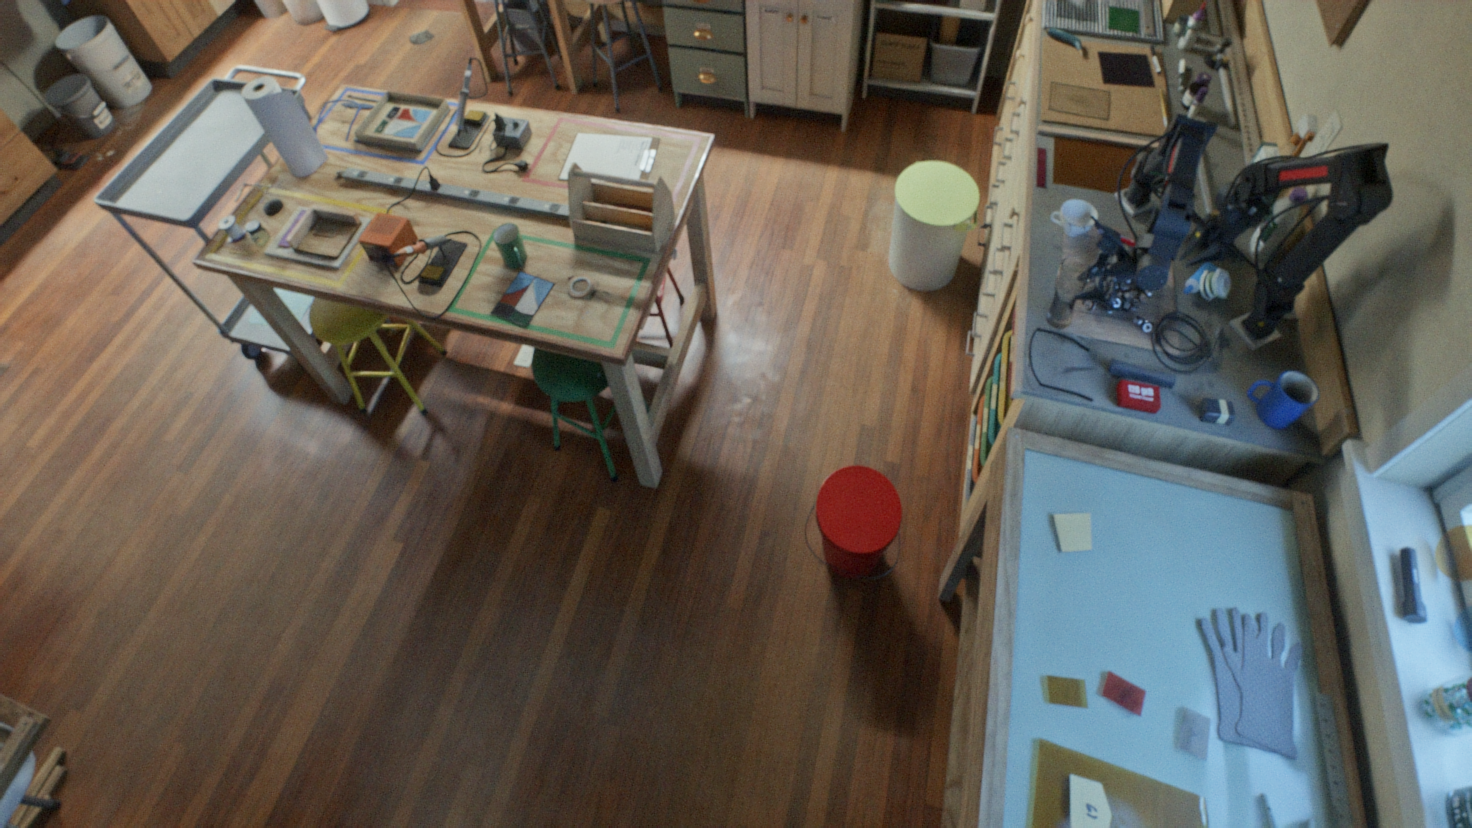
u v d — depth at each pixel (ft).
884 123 11.725
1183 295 5.782
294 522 8.605
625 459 8.769
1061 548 4.894
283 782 7.091
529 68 13.195
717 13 10.657
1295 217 5.560
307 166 7.862
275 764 7.184
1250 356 5.441
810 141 11.601
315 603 8.052
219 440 9.304
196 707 7.527
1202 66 7.294
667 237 7.035
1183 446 5.437
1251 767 4.161
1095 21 7.746
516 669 7.539
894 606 7.638
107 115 13.018
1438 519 4.380
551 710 7.303
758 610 7.709
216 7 14.255
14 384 10.047
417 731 7.271
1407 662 3.945
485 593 7.994
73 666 7.840
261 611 8.041
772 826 6.646
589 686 7.405
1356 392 4.865
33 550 8.631
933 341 9.392
